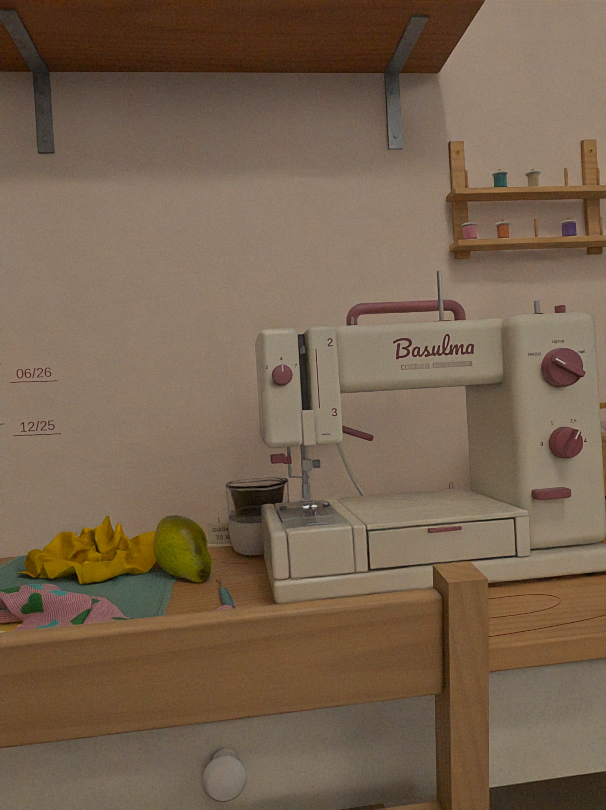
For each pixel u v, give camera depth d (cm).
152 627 39.8
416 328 66.2
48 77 91.4
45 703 39.5
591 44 102.4
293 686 41.5
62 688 39.5
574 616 54.4
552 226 101.6
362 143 97.7
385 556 61.7
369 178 97.8
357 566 61.3
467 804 43.5
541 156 101.4
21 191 91.4
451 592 41.2
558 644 49.9
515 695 52.4
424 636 42.3
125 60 89.9
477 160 100.0
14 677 39.0
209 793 46.3
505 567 63.2
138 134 93.4
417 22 84.4
